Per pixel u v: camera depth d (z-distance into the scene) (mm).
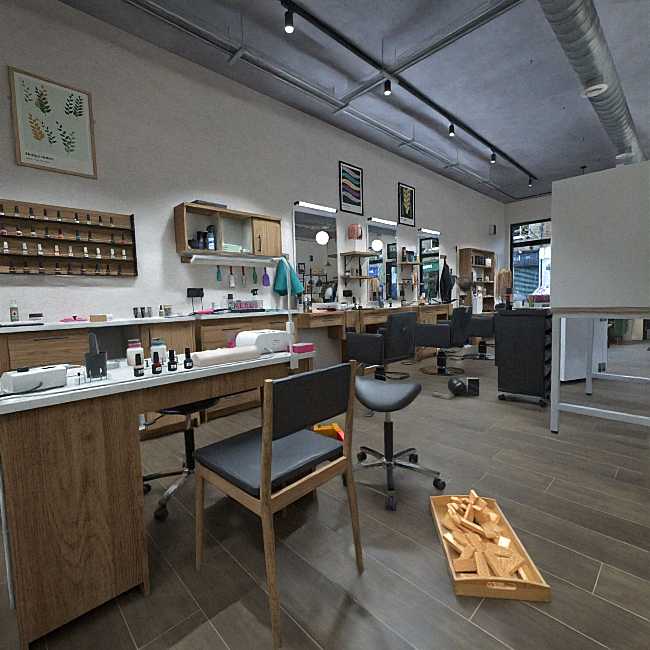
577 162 5933
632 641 1007
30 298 2444
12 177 2359
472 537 1357
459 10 2684
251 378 1481
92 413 1080
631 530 1471
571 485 1824
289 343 1730
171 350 1301
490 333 5171
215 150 3353
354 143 4720
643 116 4416
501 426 2657
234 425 2842
